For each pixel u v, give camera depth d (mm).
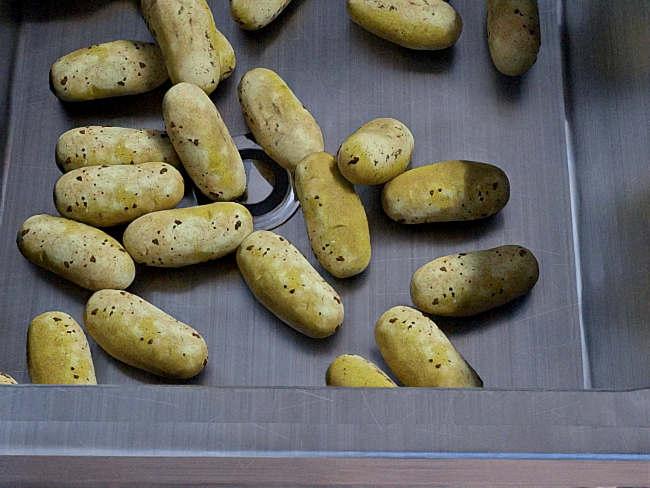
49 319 1045
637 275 935
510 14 1153
